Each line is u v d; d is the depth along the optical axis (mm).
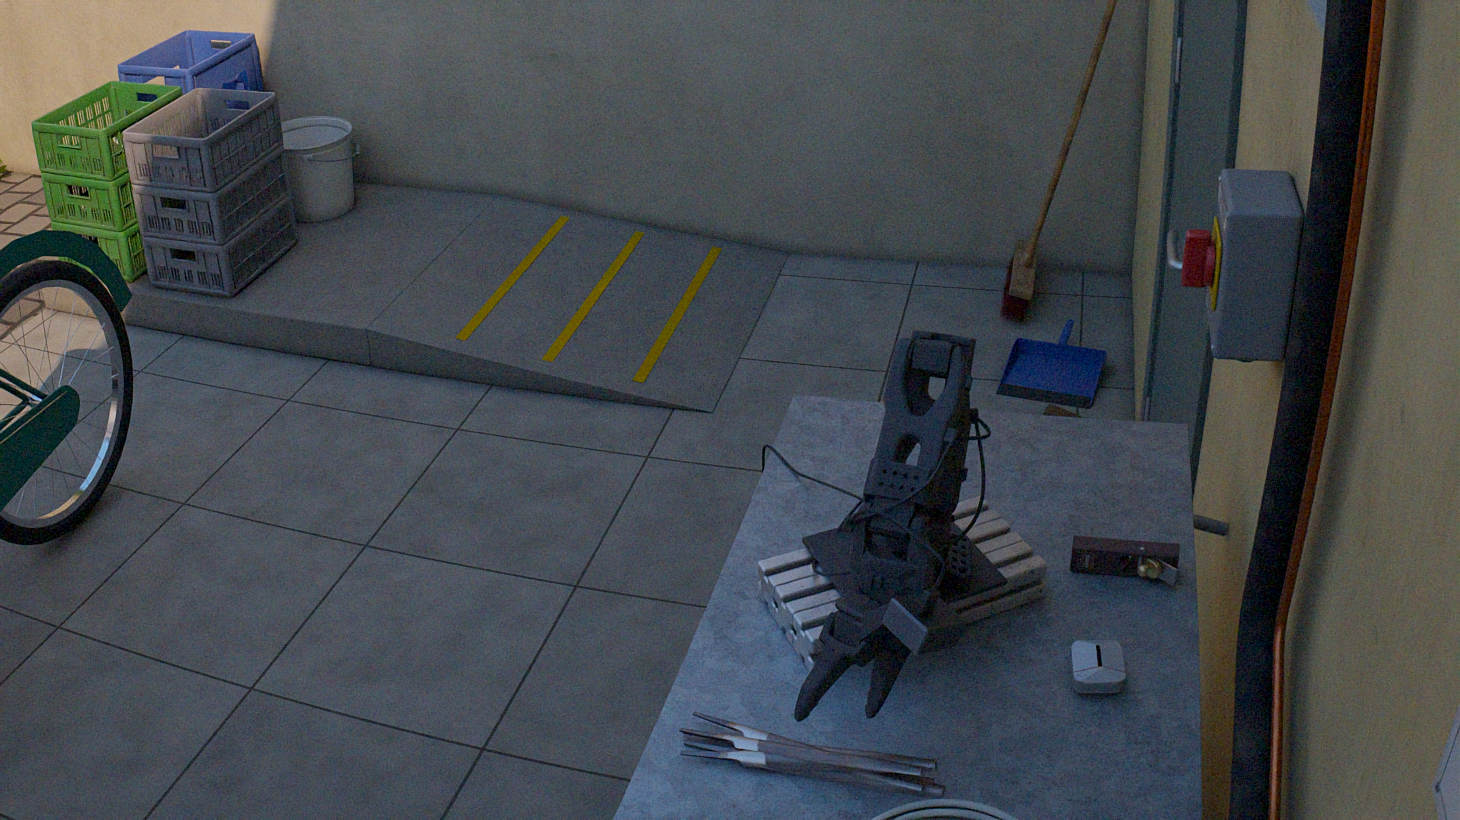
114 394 3136
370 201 4471
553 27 4255
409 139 4536
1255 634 919
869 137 4030
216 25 4663
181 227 3807
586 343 3640
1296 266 1111
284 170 4095
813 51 4012
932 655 1083
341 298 3808
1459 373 606
